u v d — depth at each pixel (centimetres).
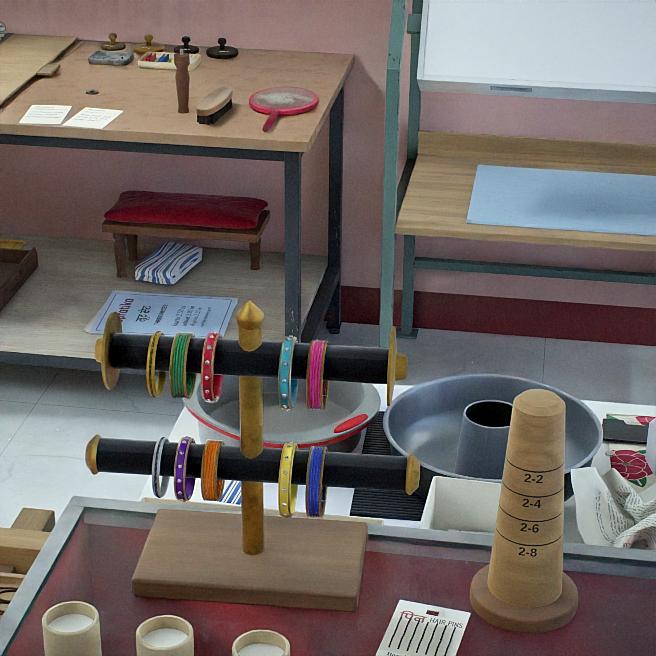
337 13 375.5
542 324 402.9
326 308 381.2
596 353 396.4
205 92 348.2
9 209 413.4
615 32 319.5
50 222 413.1
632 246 329.2
